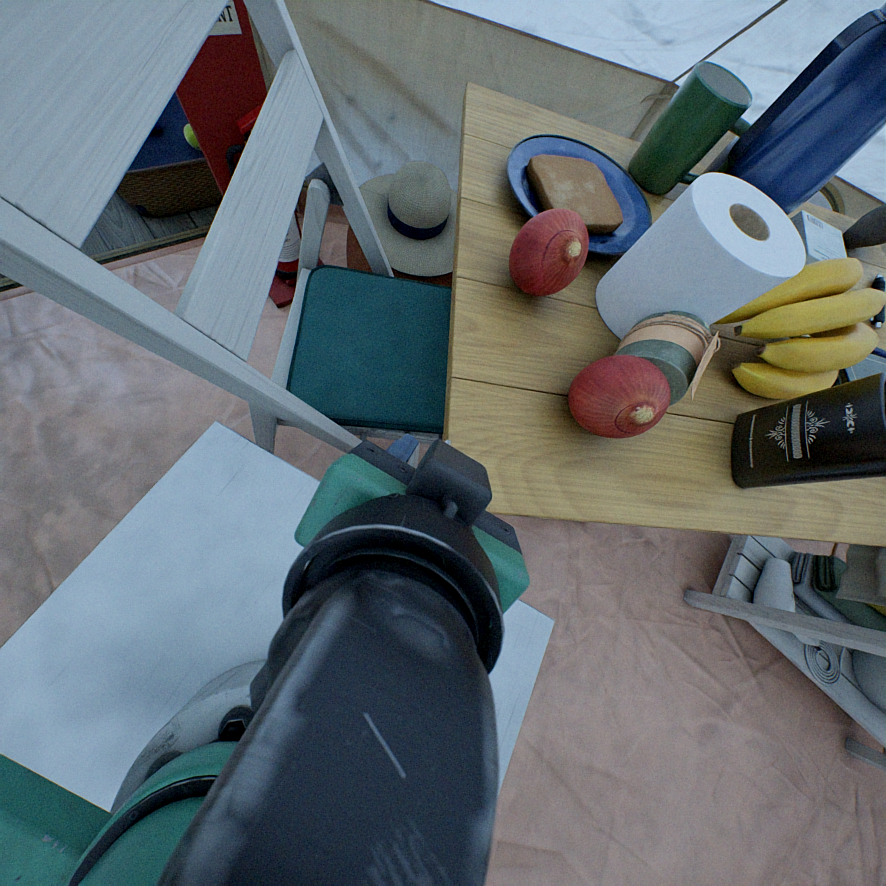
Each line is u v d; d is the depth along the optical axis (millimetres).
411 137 939
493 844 709
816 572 916
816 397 255
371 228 494
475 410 251
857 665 916
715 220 223
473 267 299
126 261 940
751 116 820
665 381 208
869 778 950
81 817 164
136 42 173
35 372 800
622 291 288
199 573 268
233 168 701
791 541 1169
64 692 228
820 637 704
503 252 314
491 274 301
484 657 77
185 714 206
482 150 358
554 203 324
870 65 280
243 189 246
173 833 138
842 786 924
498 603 65
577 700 840
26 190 133
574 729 817
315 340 475
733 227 225
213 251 221
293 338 504
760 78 715
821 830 873
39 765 215
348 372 469
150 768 193
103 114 159
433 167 718
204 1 212
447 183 714
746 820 840
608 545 1000
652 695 887
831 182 896
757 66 693
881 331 428
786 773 901
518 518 961
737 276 223
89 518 732
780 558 989
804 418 253
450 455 101
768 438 271
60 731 222
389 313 518
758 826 841
